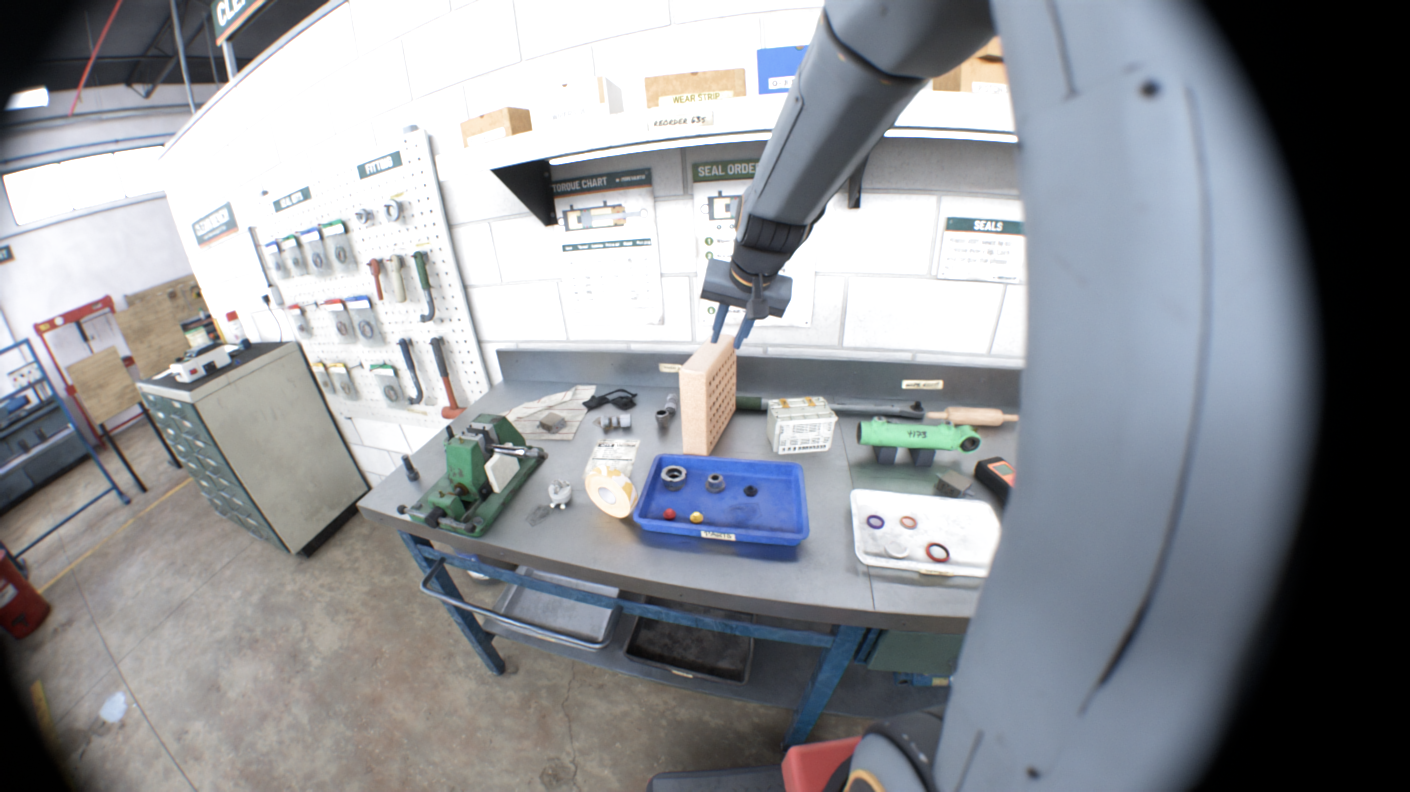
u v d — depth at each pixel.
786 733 0.938
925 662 0.575
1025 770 0.078
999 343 0.868
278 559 1.771
